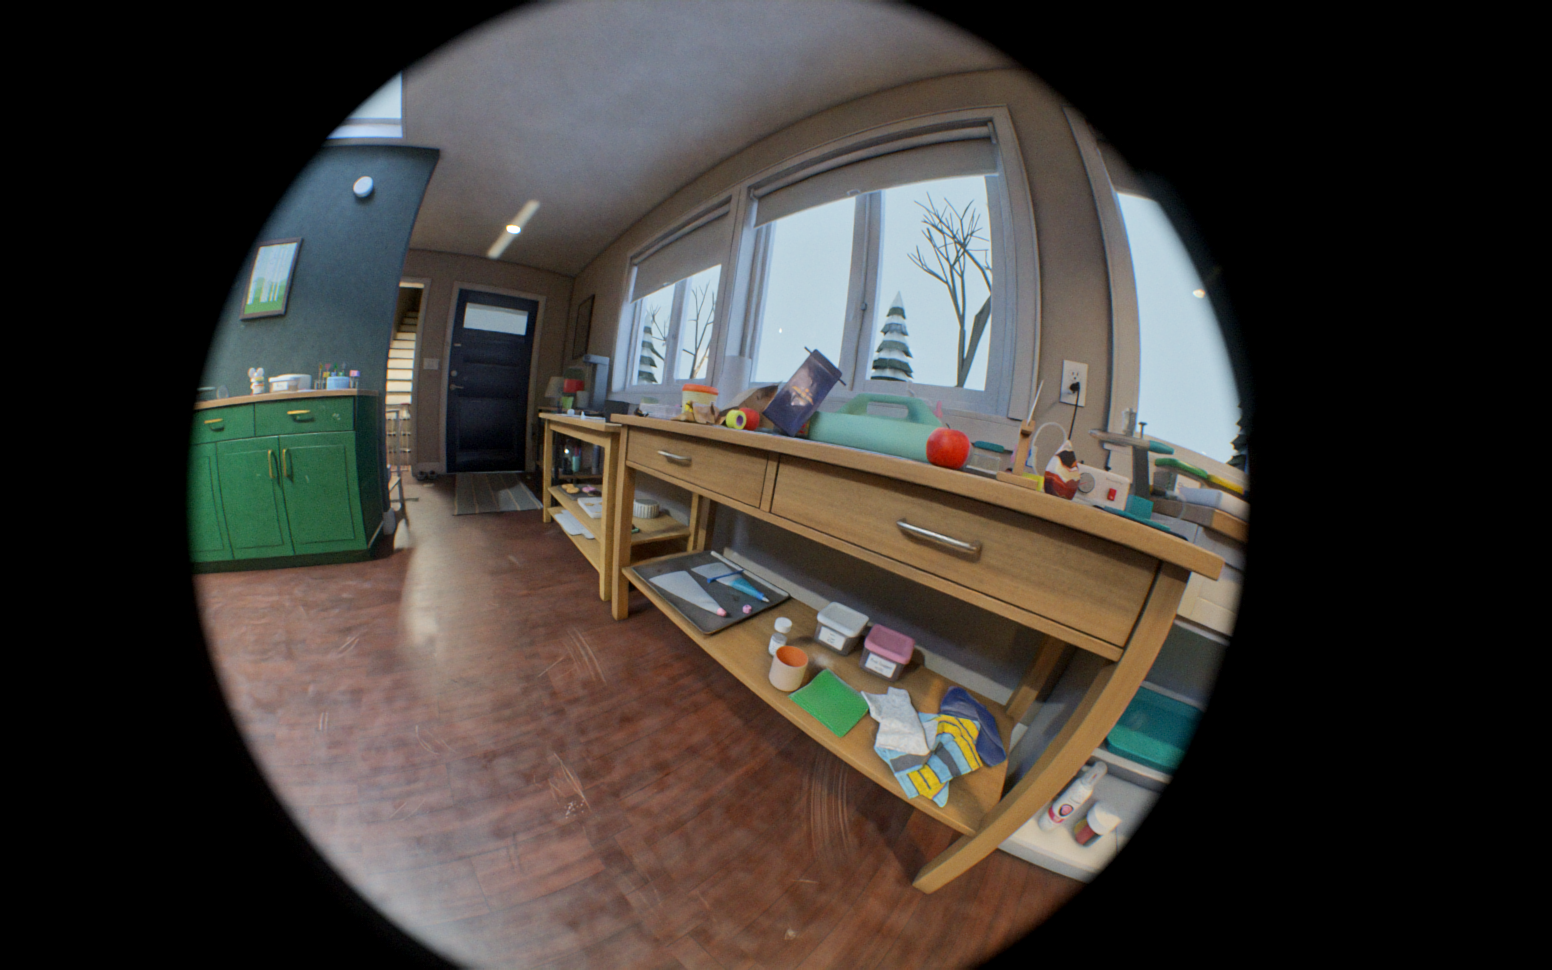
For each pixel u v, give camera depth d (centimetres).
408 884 18.3
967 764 43.0
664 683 94.1
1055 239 45.7
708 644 81.8
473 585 122.7
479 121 78.9
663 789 59.5
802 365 82.3
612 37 47.5
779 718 85.2
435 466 283.9
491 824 39.8
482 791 46.3
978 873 31.4
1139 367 41.9
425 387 256.7
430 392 261.8
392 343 372.0
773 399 83.0
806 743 76.5
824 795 60.3
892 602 95.9
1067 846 22.1
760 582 120.6
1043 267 51.3
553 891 30.9
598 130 107.9
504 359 305.6
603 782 58.3
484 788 47.2
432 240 193.0
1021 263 55.1
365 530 108.8
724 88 80.9
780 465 59.6
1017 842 30.4
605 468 121.8
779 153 108.4
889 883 35.9
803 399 82.5
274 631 48.5
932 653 85.4
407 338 404.0
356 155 52.4
